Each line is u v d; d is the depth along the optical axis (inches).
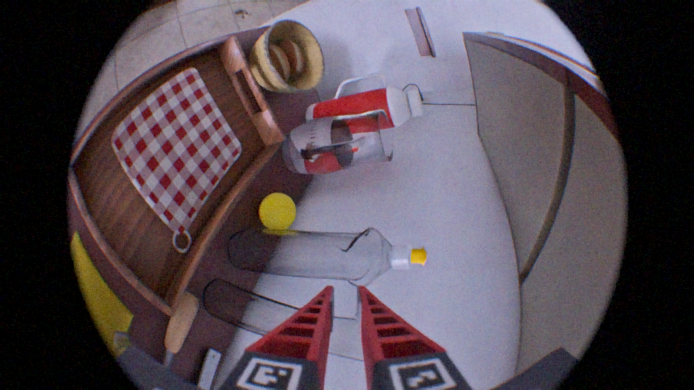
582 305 2.10
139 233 6.66
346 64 32.98
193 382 6.81
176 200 8.67
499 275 9.60
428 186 16.55
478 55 10.98
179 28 26.21
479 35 8.89
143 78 5.17
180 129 8.69
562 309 3.36
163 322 6.95
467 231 12.48
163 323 6.92
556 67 2.70
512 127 8.89
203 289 10.14
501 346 6.78
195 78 9.03
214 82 10.76
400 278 11.94
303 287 13.53
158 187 7.66
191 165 9.58
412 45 27.78
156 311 6.77
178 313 7.47
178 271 8.53
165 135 7.84
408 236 13.89
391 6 23.50
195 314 8.33
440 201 15.05
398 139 23.22
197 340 8.67
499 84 9.02
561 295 3.75
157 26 18.19
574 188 3.59
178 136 8.62
